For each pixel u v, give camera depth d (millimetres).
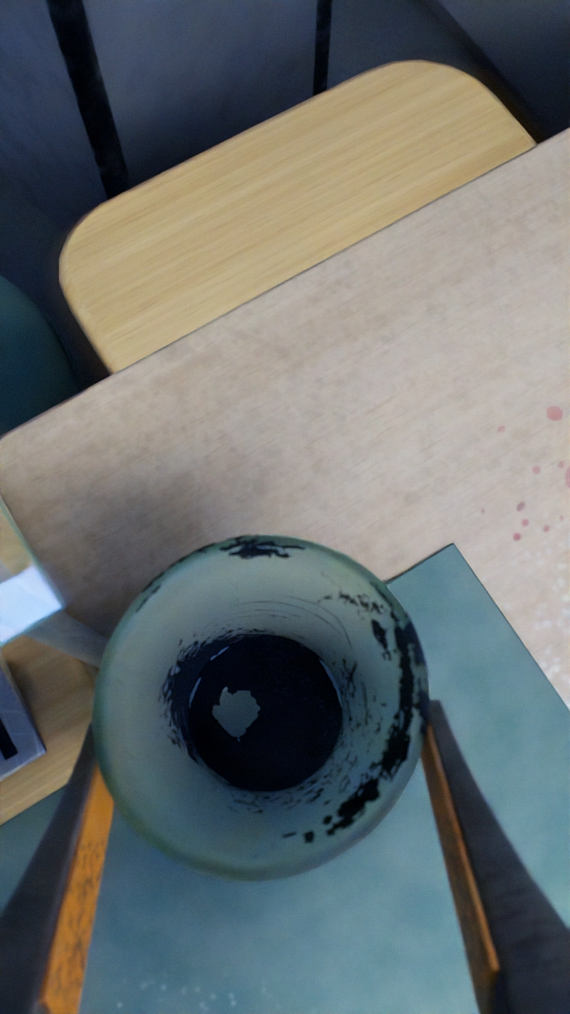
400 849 255
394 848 255
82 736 238
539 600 279
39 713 242
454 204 323
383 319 309
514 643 273
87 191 982
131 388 300
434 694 268
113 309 310
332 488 290
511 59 1194
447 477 291
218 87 964
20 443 293
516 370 303
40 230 1263
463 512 288
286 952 247
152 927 248
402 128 334
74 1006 139
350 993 244
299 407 298
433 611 276
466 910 143
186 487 289
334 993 244
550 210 323
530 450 295
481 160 330
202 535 285
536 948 127
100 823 166
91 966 245
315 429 296
